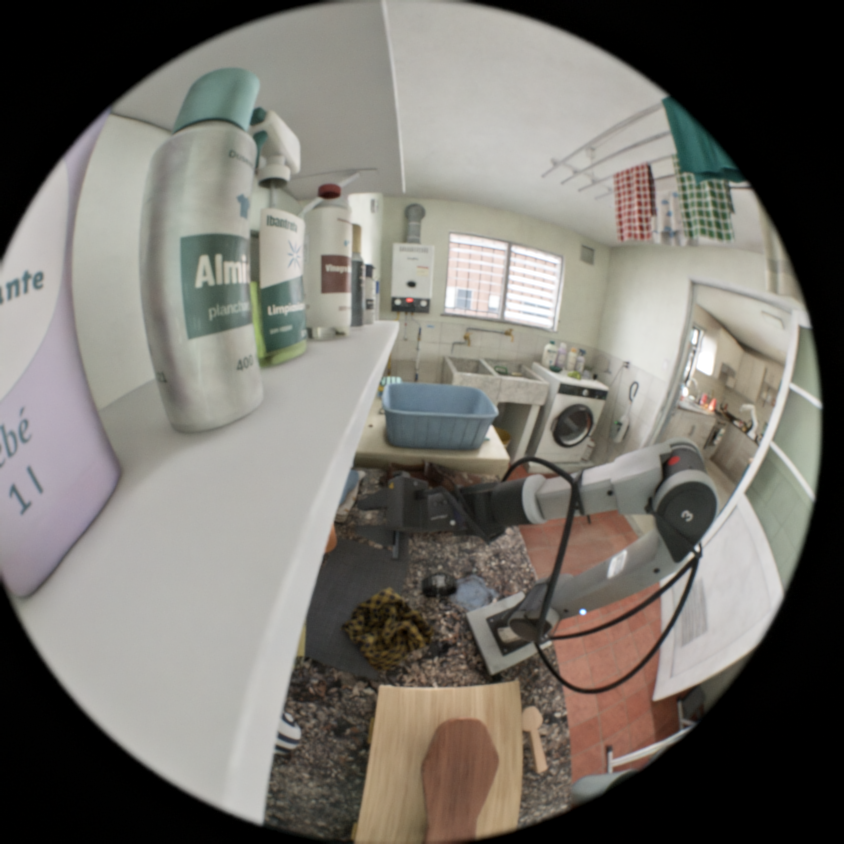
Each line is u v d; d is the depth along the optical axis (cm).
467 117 50.5
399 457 80.8
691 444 12.0
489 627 34.3
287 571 5.1
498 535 29.5
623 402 171.5
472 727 11.3
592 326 200.4
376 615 37.1
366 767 11.4
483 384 181.8
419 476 67.6
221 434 10.4
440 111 49.0
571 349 197.0
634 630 68.2
